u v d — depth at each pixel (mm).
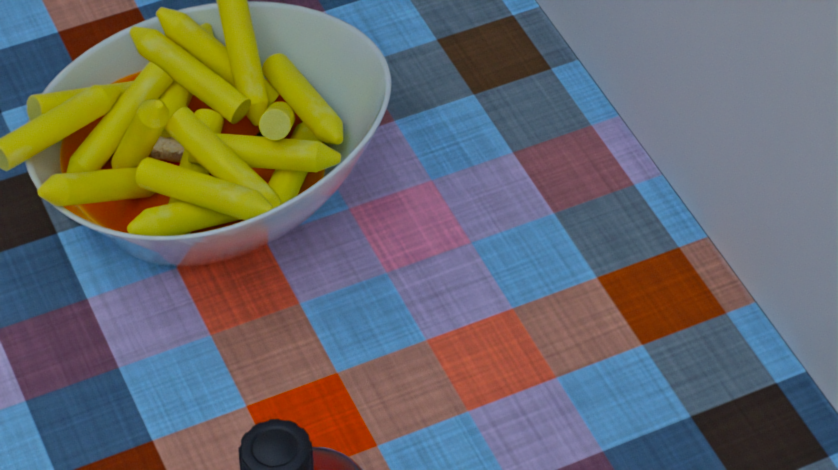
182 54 1226
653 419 1164
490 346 1197
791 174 1123
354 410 1167
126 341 1199
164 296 1221
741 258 1218
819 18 1039
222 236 1126
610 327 1207
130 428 1159
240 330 1204
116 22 1374
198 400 1171
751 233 1194
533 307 1216
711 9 1148
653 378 1182
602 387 1178
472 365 1188
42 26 1372
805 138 1095
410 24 1374
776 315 1199
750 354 1194
